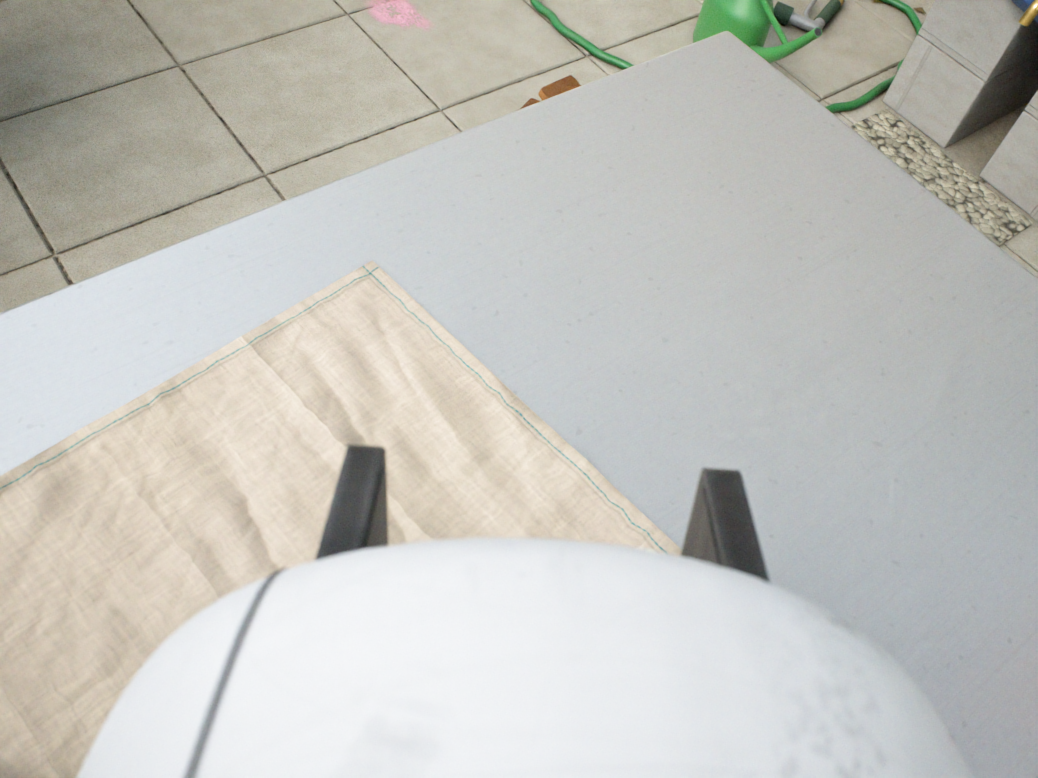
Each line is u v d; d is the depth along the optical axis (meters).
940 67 2.010
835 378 0.494
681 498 0.439
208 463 0.418
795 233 0.556
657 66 0.637
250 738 0.056
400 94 1.970
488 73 2.050
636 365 0.482
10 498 0.396
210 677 0.062
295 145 1.839
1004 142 1.967
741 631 0.064
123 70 1.907
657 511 0.433
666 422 0.463
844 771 0.056
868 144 0.616
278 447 0.427
